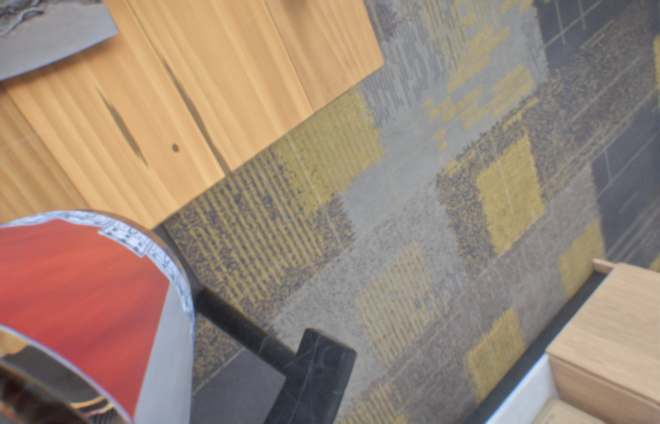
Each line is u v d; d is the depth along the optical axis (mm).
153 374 59
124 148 403
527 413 2018
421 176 1637
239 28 436
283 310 1439
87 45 367
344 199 1486
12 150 362
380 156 1530
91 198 396
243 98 449
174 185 430
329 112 1403
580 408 2065
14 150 363
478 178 1789
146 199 419
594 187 2212
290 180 1375
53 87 369
